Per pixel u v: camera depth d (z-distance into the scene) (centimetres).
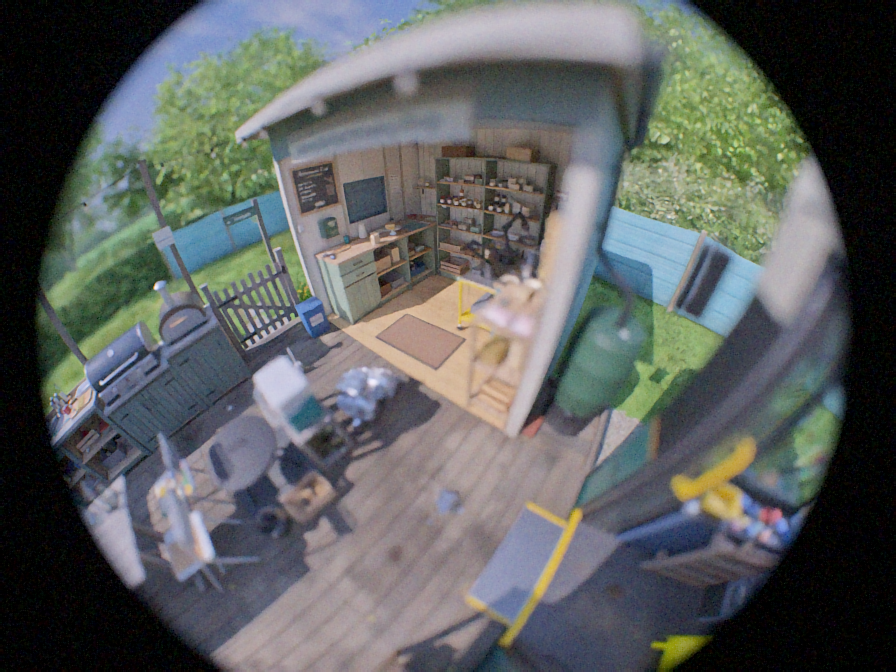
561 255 98.2
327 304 328.8
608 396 148.6
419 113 95.6
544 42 36.3
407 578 116.0
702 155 354.1
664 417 92.0
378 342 290.3
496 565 121.2
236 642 58.0
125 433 124.2
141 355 135.8
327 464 171.0
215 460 124.5
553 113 68.0
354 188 290.3
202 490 140.2
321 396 229.3
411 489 164.5
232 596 84.1
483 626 91.1
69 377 219.8
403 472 174.8
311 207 252.5
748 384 46.2
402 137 108.6
